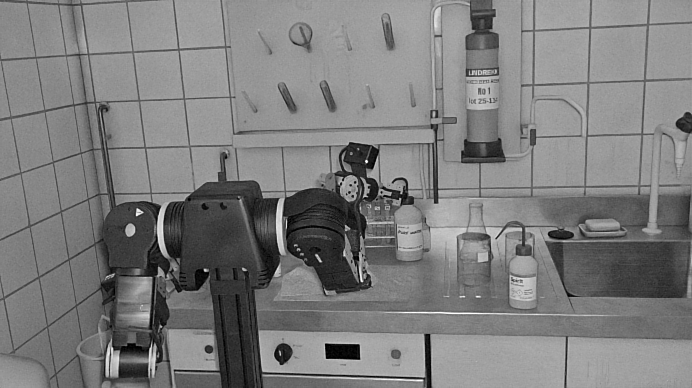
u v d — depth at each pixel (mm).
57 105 1948
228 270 1112
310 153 2025
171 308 1487
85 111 2094
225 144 2061
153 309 1104
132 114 2085
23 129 1794
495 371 1437
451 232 1944
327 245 1074
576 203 1922
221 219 1059
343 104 1958
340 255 1122
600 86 1846
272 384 1528
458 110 1911
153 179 2129
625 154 1880
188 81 2029
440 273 1621
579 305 1395
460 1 1813
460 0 1813
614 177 1900
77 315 2038
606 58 1825
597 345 1387
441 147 1958
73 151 2026
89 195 2111
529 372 1425
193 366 1549
